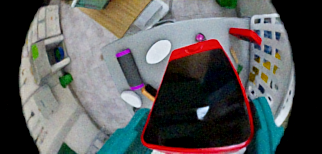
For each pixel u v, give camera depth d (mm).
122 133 52
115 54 342
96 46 1272
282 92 89
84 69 1483
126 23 371
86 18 1054
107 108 1865
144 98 422
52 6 590
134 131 53
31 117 425
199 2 882
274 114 117
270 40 122
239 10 734
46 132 693
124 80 390
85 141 1674
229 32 251
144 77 375
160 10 880
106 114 1973
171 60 113
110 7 333
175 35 294
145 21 866
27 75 481
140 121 61
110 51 338
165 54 302
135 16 354
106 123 2165
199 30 276
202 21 260
